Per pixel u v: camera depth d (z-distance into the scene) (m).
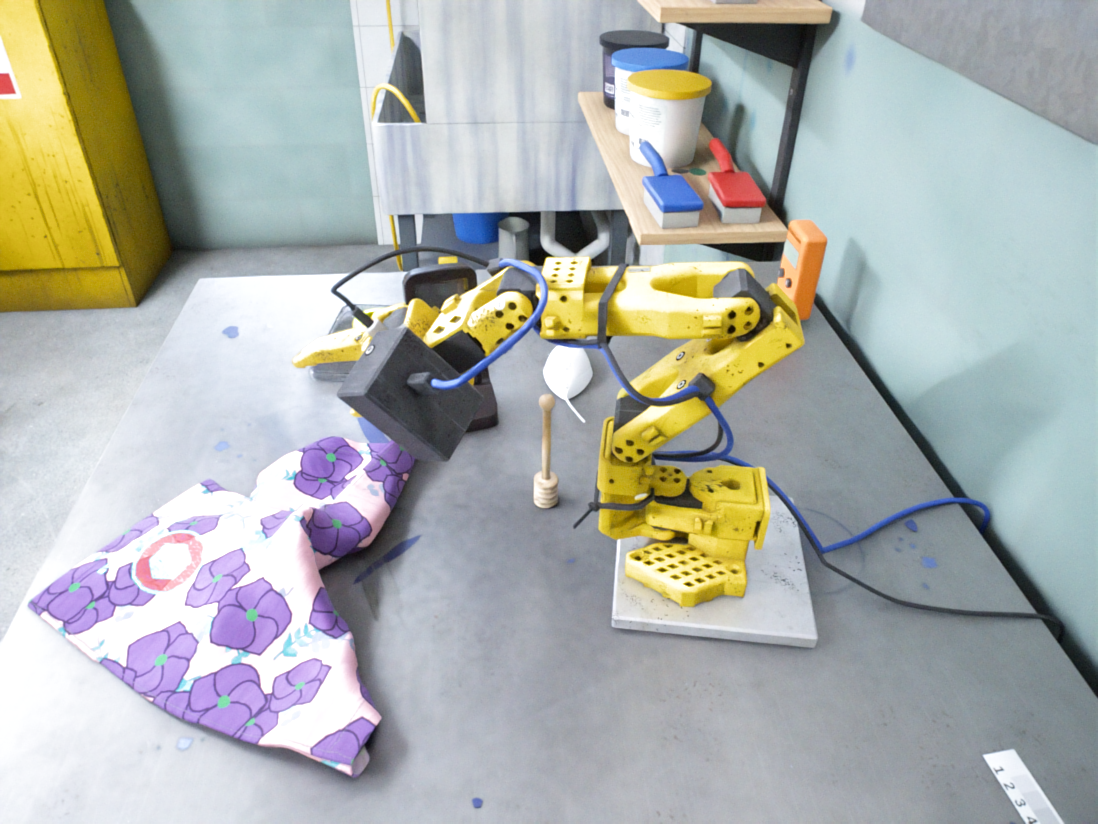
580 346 0.489
